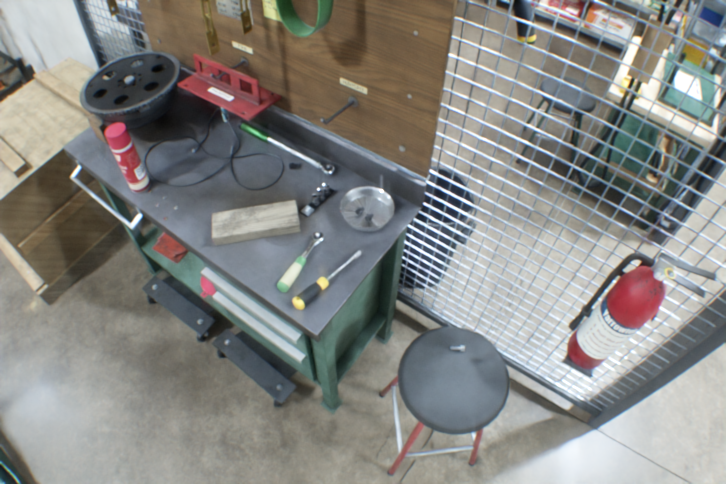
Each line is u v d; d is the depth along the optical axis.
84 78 2.083
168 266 1.975
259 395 1.870
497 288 2.178
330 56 1.152
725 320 1.037
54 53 2.609
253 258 1.248
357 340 1.787
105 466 1.659
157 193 1.385
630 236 2.366
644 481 1.622
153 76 1.427
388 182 1.365
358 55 1.095
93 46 2.177
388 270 1.586
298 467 1.701
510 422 1.802
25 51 2.981
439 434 1.780
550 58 3.381
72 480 1.611
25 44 2.877
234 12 1.241
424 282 2.126
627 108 0.932
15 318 2.034
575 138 2.438
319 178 1.420
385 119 1.194
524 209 2.466
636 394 1.455
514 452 1.729
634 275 1.031
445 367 1.310
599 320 1.153
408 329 2.055
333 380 1.602
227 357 1.966
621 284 1.062
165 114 1.612
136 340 1.998
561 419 1.801
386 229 1.308
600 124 2.939
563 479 1.654
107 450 1.699
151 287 2.044
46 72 2.076
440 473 1.688
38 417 1.754
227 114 1.557
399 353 1.988
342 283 1.205
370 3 0.966
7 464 1.536
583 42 3.571
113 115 1.361
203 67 1.529
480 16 3.739
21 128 1.872
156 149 1.502
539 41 3.531
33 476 1.600
